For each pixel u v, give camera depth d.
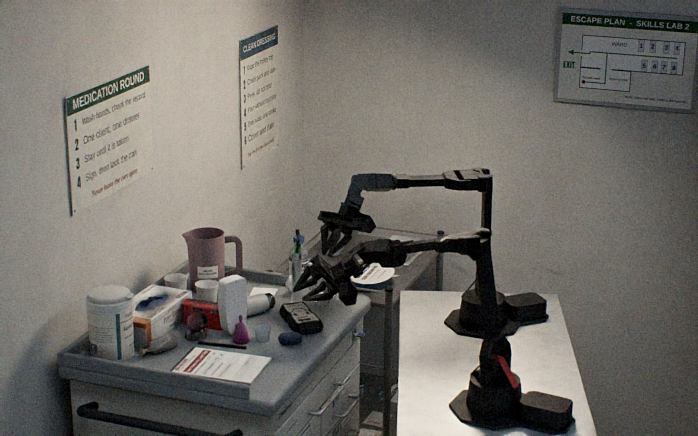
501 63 4.292
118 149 3.378
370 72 4.467
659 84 4.116
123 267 3.493
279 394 3.023
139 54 3.436
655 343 4.398
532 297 3.688
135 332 3.250
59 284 3.196
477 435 3.023
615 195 4.290
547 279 4.467
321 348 3.266
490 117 4.362
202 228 3.631
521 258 4.477
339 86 4.524
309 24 4.494
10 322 3.013
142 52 3.450
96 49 3.228
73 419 3.233
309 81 4.559
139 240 3.561
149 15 3.462
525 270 4.486
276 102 4.340
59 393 3.258
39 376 3.160
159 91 3.566
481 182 3.454
